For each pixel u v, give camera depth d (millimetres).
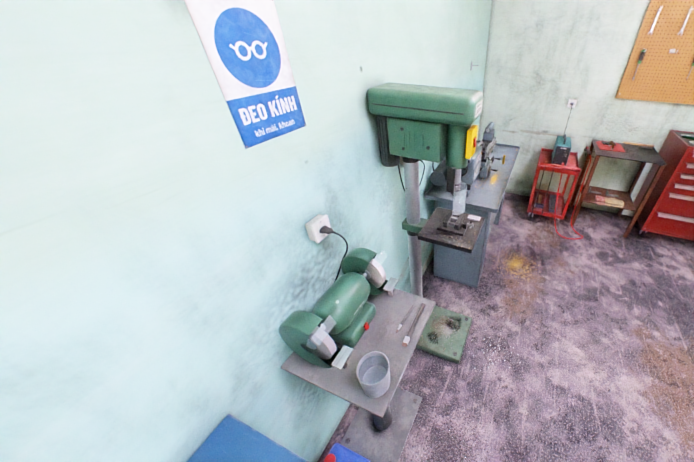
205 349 660
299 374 810
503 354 1723
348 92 940
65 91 388
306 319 718
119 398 522
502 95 2844
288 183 785
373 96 994
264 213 732
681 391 1562
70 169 407
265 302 800
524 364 1674
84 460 494
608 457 1316
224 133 596
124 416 536
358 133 1041
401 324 940
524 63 2623
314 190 888
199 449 649
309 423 1154
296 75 733
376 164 1211
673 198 2365
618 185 2905
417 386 1563
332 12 801
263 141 684
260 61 634
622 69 2383
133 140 464
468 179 1702
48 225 399
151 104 475
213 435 672
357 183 1106
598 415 1459
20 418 413
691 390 1567
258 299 774
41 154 380
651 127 2530
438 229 1263
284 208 791
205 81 543
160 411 596
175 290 572
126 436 546
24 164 369
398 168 1313
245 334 758
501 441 1361
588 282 2224
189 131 535
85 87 404
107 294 475
